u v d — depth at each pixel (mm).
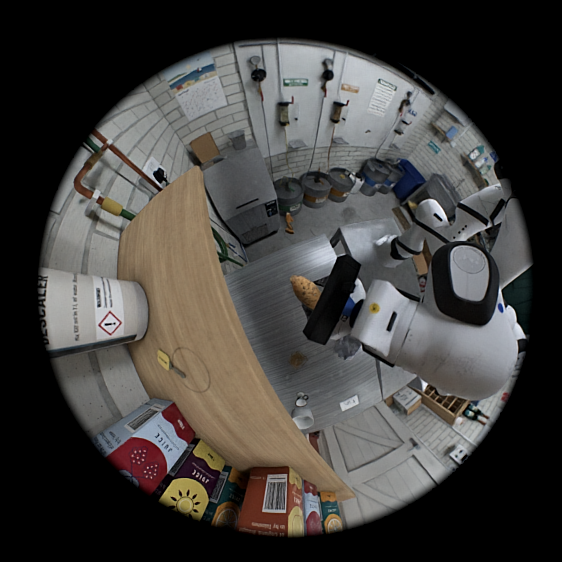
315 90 286
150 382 99
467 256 50
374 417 919
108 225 98
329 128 666
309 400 511
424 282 1252
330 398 507
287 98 352
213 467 60
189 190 121
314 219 1535
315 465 80
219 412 95
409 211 1518
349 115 503
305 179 1274
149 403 79
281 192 1250
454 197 642
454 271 61
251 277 575
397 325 100
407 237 368
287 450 86
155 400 89
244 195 814
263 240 1529
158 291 109
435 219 223
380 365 528
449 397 439
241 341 107
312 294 276
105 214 85
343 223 1520
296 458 84
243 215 963
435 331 69
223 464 74
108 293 56
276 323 554
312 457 83
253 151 615
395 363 99
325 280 274
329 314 149
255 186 793
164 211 120
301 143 782
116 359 78
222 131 500
